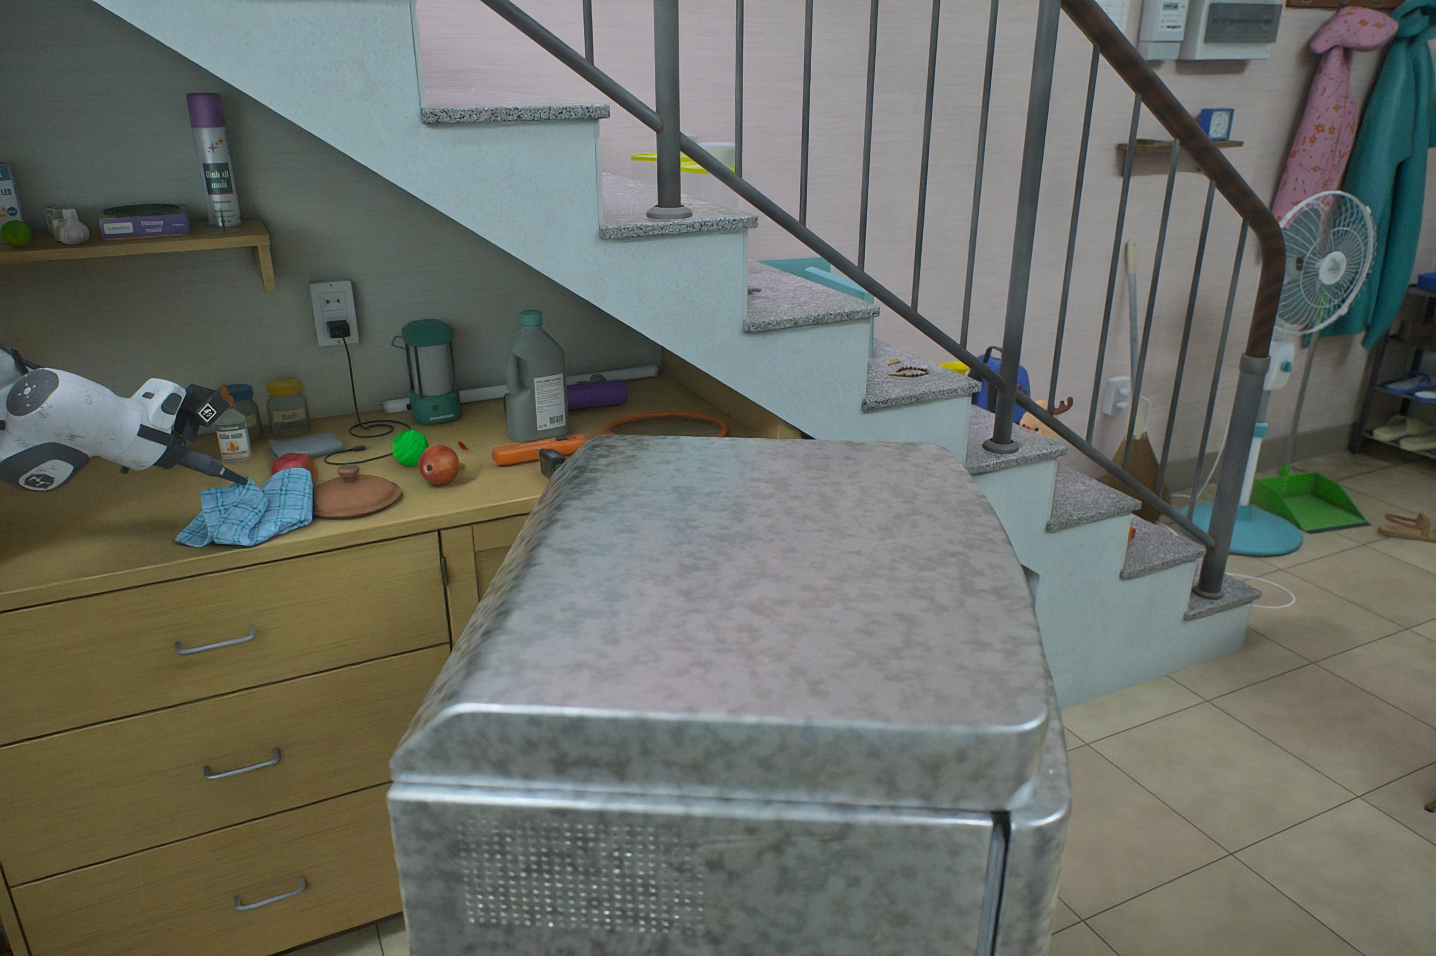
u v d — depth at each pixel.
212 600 1.558
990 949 1.004
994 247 3.089
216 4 1.312
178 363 1.951
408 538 1.661
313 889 1.805
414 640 1.727
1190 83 3.205
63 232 1.646
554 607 1.105
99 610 1.492
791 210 2.750
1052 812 0.944
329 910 1.834
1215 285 3.565
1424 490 3.846
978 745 0.914
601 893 0.992
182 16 1.301
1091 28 1.950
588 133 1.574
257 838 1.725
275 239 1.951
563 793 0.968
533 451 1.857
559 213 1.596
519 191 1.558
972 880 0.953
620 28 2.394
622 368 2.356
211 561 1.534
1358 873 2.065
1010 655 1.017
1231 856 2.109
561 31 2.340
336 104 1.410
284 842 1.750
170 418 1.437
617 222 1.662
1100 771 2.356
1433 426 4.001
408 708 1.766
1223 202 3.445
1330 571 3.253
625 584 1.152
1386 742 2.454
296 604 1.617
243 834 1.711
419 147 1.475
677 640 1.043
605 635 1.052
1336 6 3.341
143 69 1.771
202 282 1.922
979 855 0.942
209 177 1.794
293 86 1.381
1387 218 3.654
